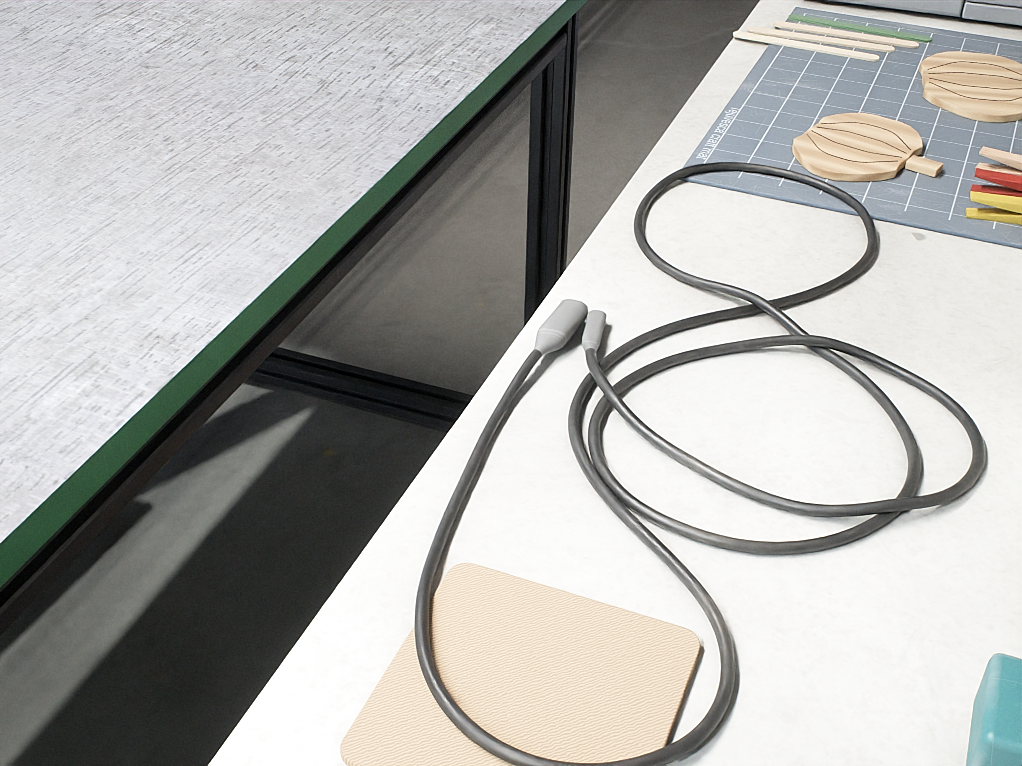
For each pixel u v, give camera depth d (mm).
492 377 592
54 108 861
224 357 649
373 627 461
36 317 647
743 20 3108
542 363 602
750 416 570
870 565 493
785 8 1021
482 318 1976
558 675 439
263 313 678
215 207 748
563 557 493
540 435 556
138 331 638
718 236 707
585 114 2626
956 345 621
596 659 445
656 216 725
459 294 2034
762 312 643
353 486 1640
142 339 632
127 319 647
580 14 3121
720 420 568
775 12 1012
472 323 1964
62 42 961
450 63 940
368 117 858
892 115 842
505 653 447
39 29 983
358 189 770
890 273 677
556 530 506
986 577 488
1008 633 464
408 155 817
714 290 651
